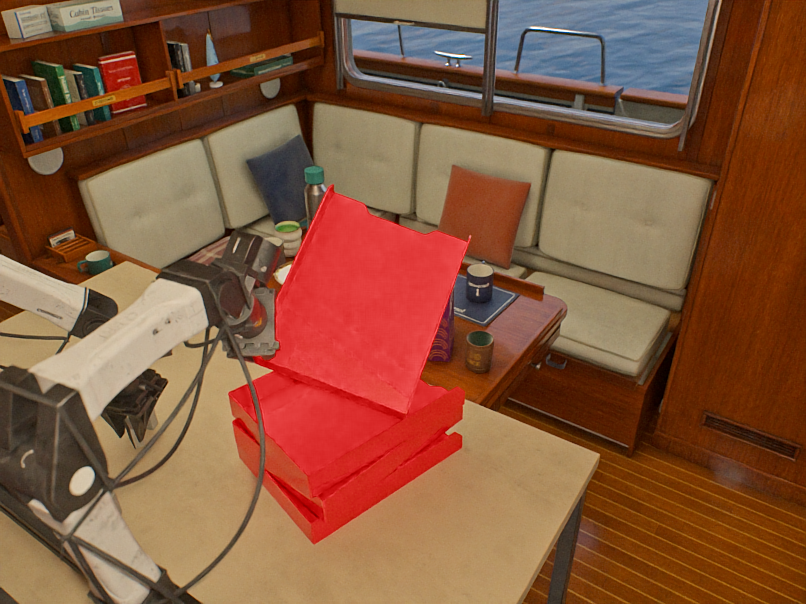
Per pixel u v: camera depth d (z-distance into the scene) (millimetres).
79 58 2328
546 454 1220
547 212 2664
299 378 1027
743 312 2015
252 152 2945
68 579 1017
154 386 1156
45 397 596
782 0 1607
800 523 2170
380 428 1134
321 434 1123
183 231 2721
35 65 2178
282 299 1065
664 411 2336
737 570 2028
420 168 2936
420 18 2710
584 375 2346
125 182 2481
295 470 1016
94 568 711
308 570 1024
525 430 1274
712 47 2181
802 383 2011
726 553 2079
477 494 1144
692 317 2117
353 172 3126
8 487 643
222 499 1144
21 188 2294
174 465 1212
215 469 1202
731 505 2236
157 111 2449
